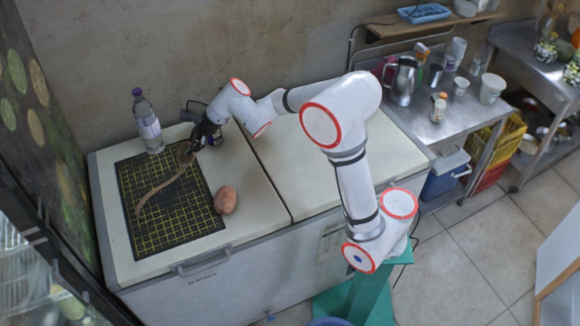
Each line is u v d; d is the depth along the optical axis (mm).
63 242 839
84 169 1304
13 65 781
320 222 1302
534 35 2158
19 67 826
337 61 1740
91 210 1212
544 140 1972
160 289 1152
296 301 1750
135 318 1251
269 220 1171
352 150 830
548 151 2294
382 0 1594
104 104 1351
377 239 976
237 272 1290
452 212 2229
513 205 2254
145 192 1240
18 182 667
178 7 1229
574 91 1727
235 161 1340
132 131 1497
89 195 1255
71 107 1288
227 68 1503
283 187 1260
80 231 995
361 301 1520
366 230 968
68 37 1108
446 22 1625
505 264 1966
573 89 1740
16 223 661
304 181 1277
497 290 1859
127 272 1039
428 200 2105
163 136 1430
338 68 1774
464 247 2057
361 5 1567
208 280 1242
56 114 1111
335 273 1714
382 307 1820
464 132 1571
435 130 1549
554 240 1719
